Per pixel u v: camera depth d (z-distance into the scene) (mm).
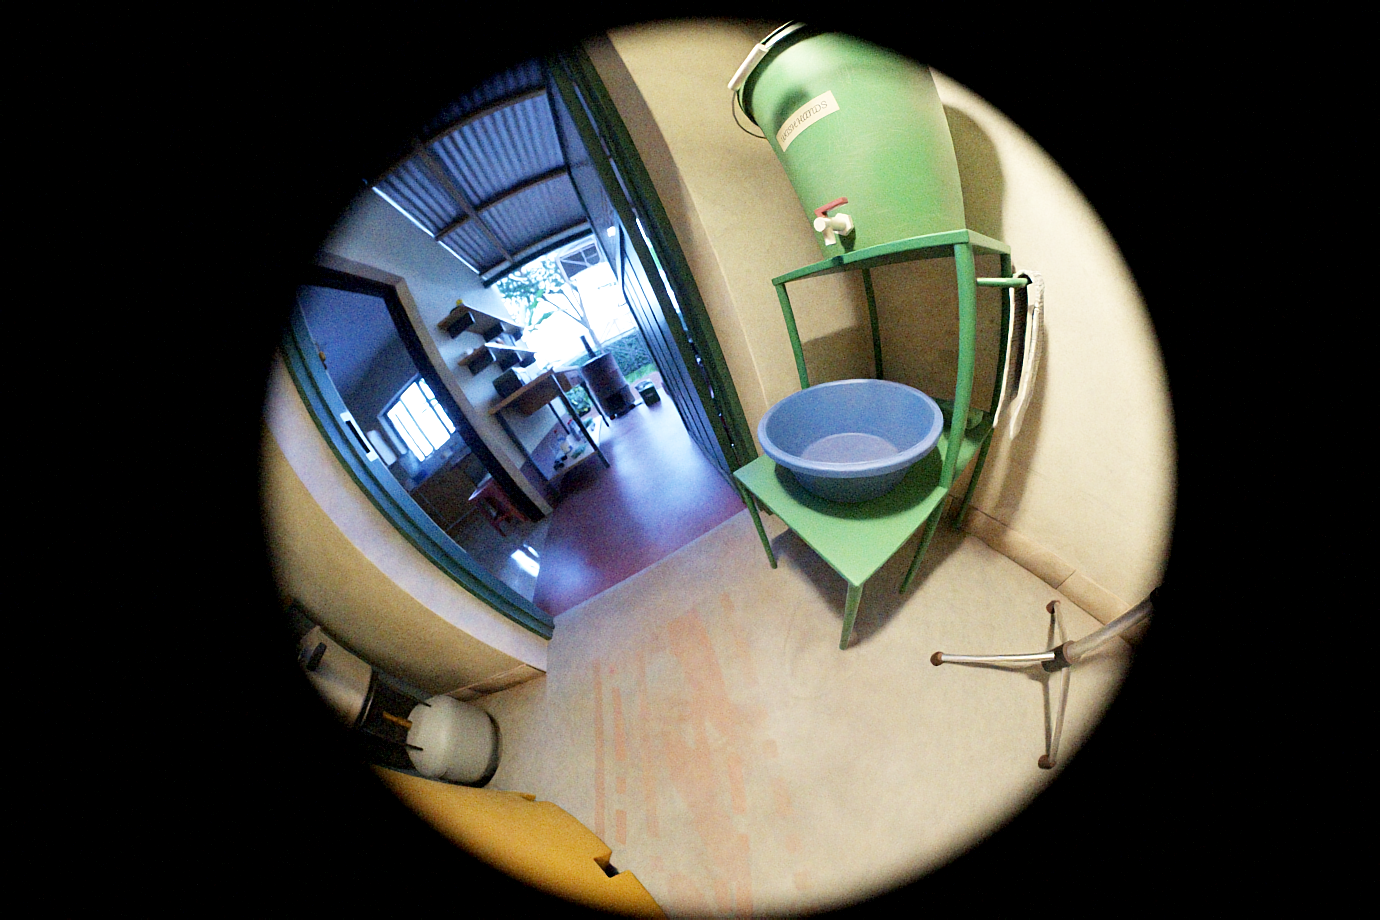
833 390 464
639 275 669
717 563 840
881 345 561
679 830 214
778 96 108
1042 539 312
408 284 639
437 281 941
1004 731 154
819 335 532
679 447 1722
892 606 505
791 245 407
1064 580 249
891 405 390
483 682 527
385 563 302
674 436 1923
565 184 1267
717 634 629
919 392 324
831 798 219
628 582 898
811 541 328
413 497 2083
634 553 1023
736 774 314
